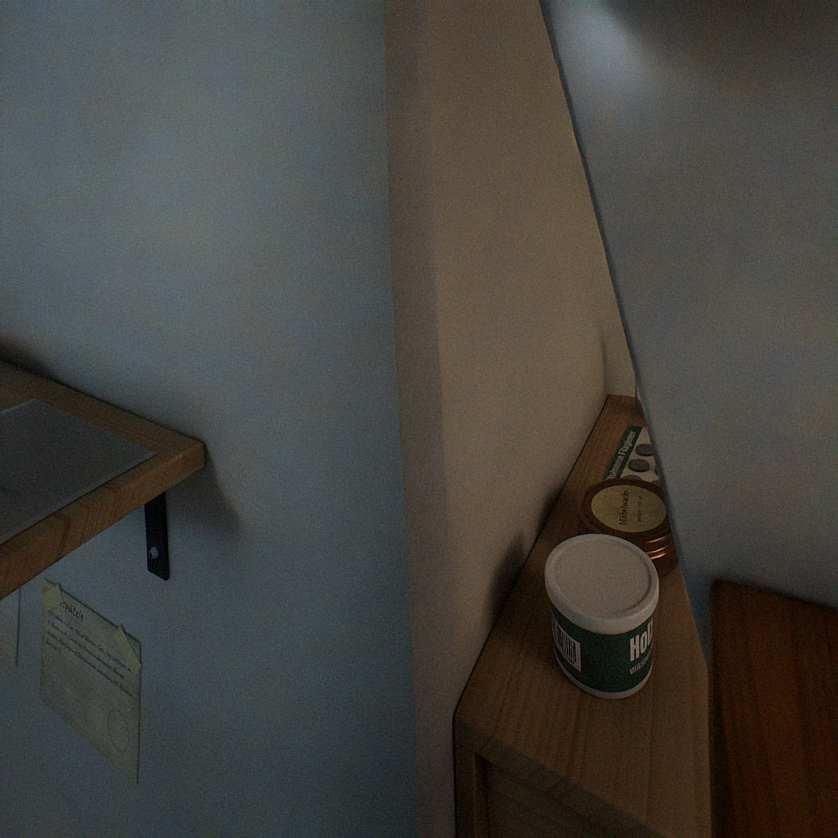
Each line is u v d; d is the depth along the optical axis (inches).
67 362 17.80
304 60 13.41
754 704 5.50
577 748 12.27
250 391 13.92
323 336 12.92
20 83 19.64
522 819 12.84
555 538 19.33
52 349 18.24
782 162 7.22
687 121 7.77
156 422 15.62
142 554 15.86
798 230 7.09
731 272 7.42
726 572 7.18
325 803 12.52
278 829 13.12
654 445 7.74
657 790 11.50
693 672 13.89
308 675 12.90
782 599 6.71
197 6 15.18
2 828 18.62
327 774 12.53
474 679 13.92
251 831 13.51
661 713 12.94
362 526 12.32
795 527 6.86
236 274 14.19
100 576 16.77
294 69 13.53
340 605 12.54
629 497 19.47
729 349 7.37
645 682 13.62
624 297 8.02
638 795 11.42
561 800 11.80
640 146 8.03
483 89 17.15
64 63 18.24
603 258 30.68
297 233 13.33
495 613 15.85
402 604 11.80
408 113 13.21
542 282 21.21
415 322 12.91
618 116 8.18
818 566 6.72
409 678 11.65
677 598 16.24
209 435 14.59
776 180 7.24
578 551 15.80
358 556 12.35
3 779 18.70
